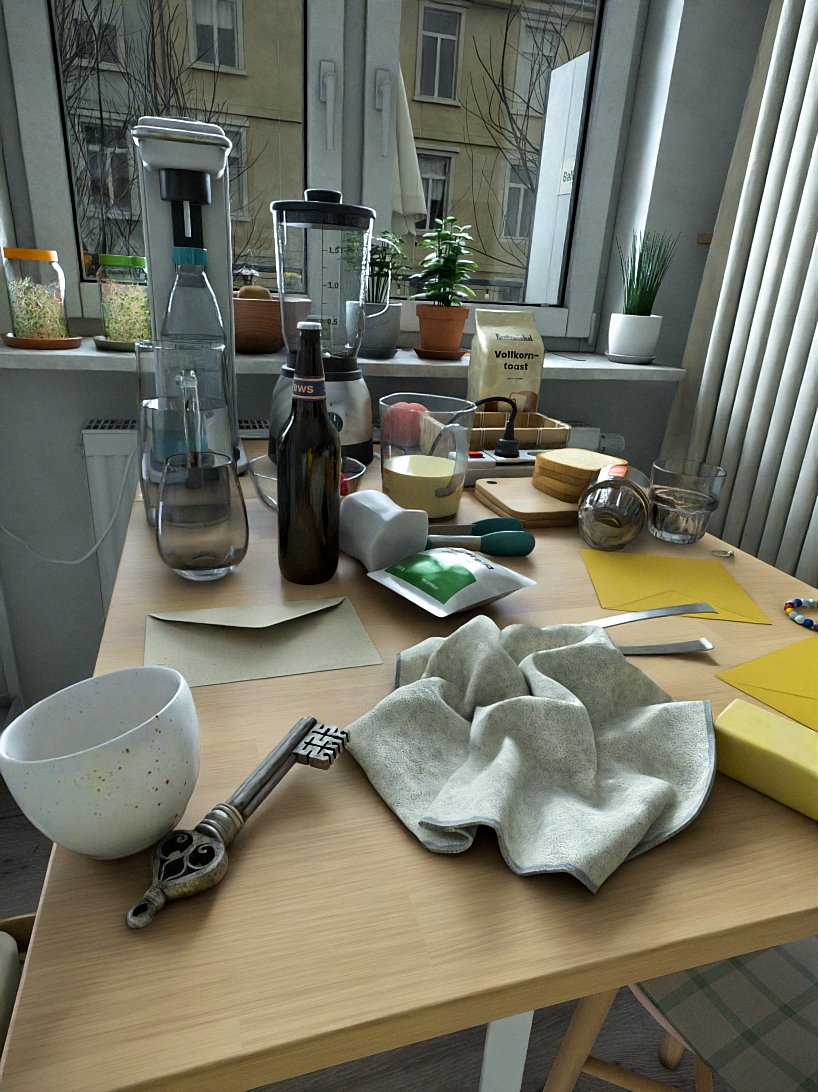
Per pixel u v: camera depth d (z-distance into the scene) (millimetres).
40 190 1282
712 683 534
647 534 852
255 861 349
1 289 1237
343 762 423
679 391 1519
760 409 1299
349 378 983
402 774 401
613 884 349
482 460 990
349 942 310
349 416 985
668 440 1561
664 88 1457
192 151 823
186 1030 272
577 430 1532
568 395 1636
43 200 1289
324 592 645
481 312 1223
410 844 365
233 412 1061
